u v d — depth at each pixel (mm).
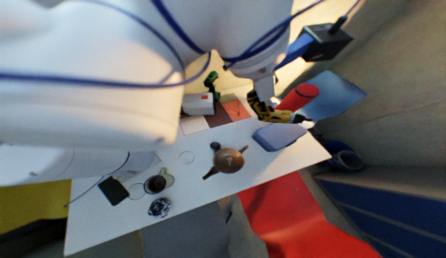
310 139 540
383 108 741
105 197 427
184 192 435
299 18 433
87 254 549
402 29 565
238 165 372
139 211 407
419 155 695
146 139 65
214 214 610
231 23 98
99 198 425
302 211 622
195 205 416
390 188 598
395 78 648
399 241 659
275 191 675
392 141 772
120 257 665
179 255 541
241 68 153
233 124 578
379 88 719
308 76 890
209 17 93
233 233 914
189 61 144
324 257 429
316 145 526
